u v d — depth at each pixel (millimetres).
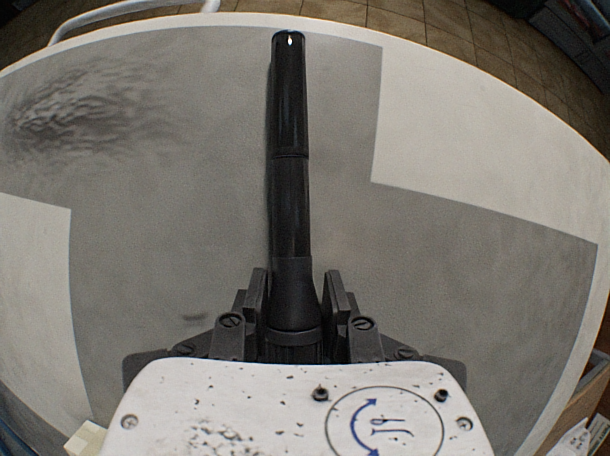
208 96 152
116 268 154
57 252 152
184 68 150
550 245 164
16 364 153
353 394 61
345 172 156
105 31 145
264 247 156
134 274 155
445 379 65
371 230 158
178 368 67
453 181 158
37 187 149
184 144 153
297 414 54
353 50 153
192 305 156
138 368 79
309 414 54
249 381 66
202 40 150
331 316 115
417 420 50
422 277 160
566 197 163
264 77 152
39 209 150
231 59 151
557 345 169
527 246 162
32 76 143
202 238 155
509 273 163
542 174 161
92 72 147
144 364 82
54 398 156
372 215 158
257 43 151
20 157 147
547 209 162
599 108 1078
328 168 156
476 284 162
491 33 1029
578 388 243
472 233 160
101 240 153
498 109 158
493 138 158
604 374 222
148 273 155
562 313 168
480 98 157
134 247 154
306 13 1002
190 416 50
